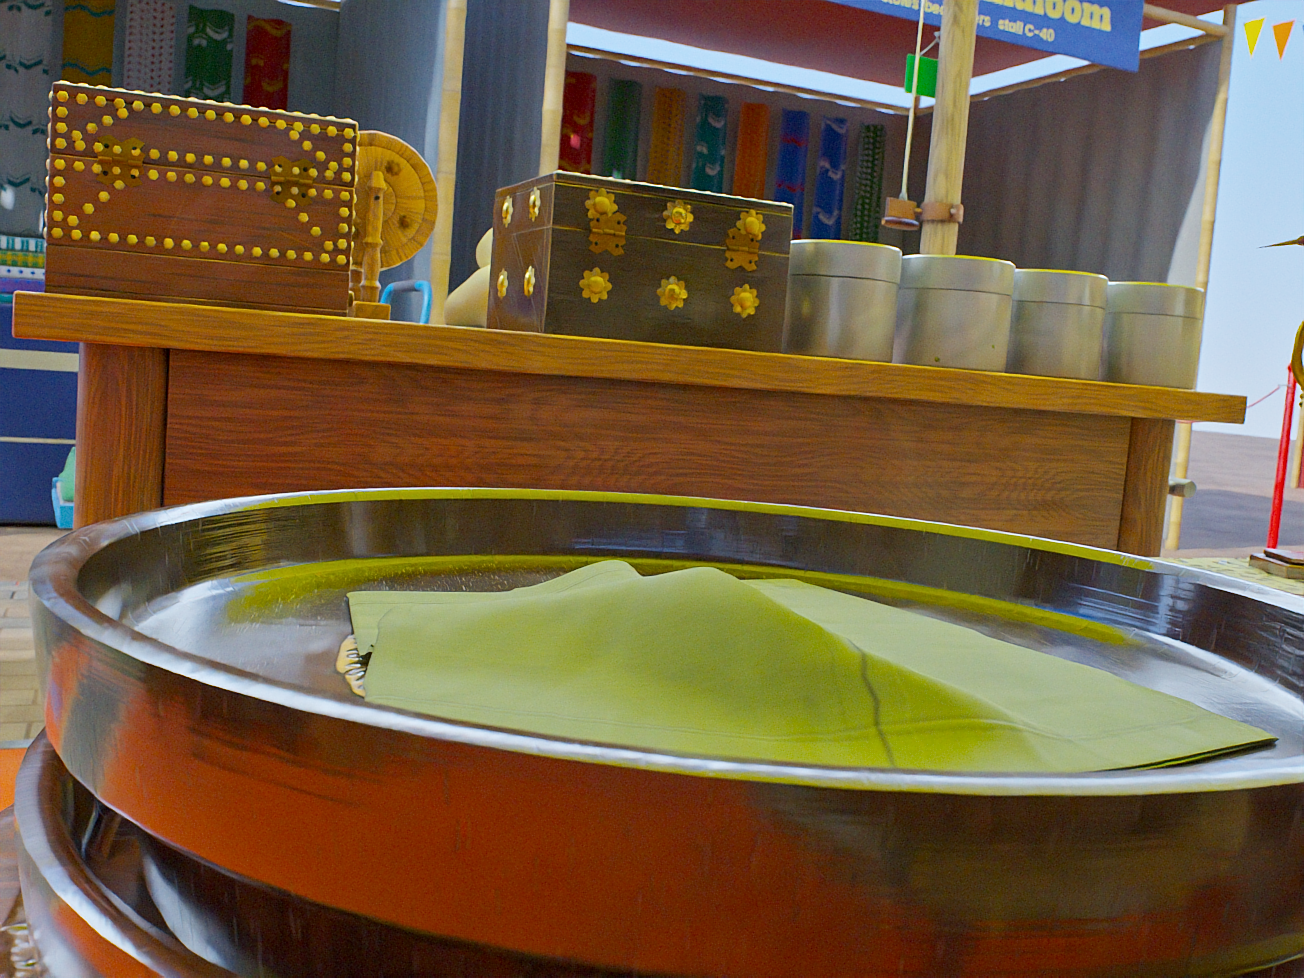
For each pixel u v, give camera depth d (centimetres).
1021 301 94.0
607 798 18.9
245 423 71.1
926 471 90.8
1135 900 19.7
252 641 37.0
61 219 64.2
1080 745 31.8
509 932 19.8
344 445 73.5
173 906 27.7
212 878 25.6
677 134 760.3
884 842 18.7
